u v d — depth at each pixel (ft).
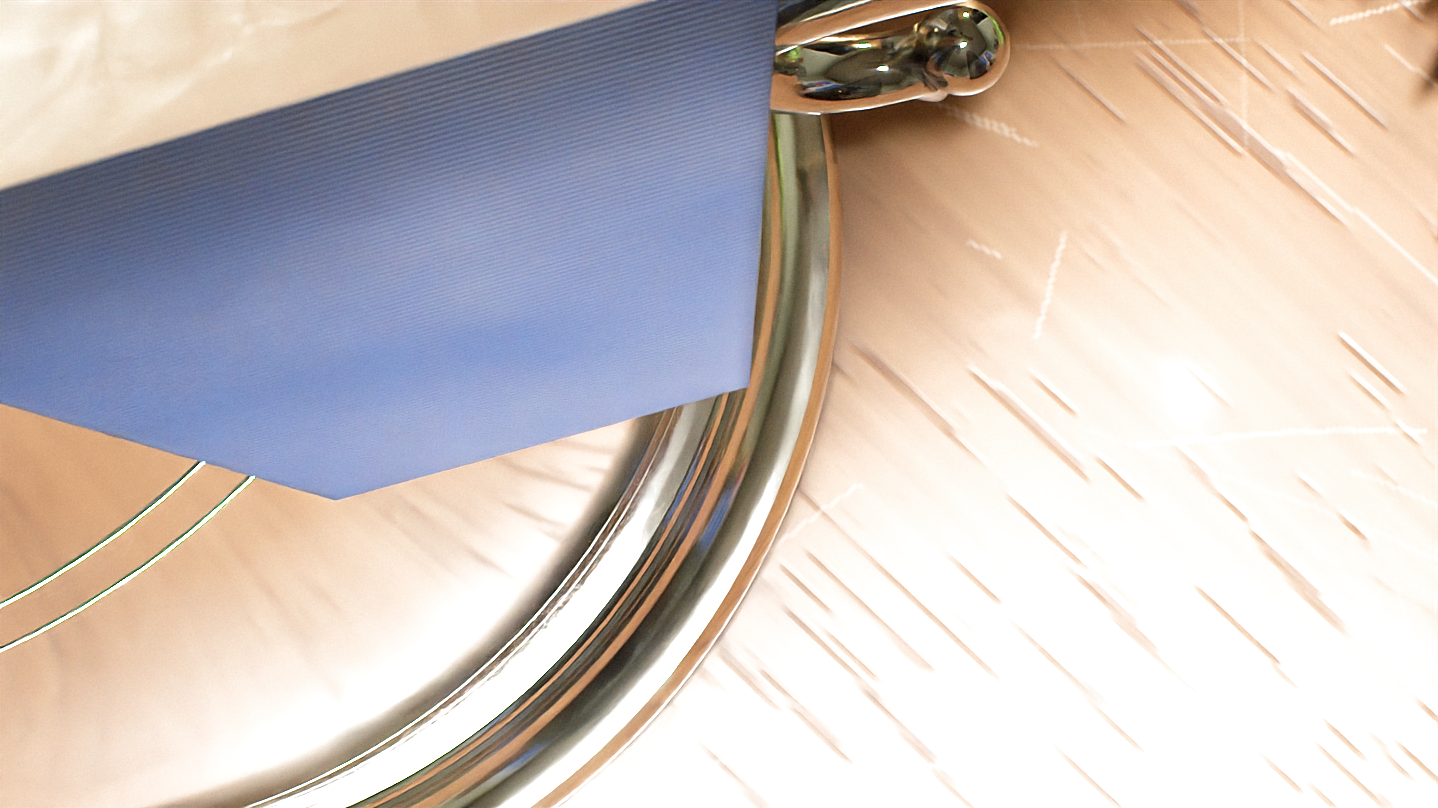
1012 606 0.679
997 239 0.695
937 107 0.702
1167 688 0.672
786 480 0.664
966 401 0.688
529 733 0.651
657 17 0.185
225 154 0.189
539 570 0.572
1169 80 0.698
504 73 0.188
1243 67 0.697
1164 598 0.676
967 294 0.693
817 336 0.668
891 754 0.675
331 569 0.476
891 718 0.677
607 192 0.223
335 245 0.218
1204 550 0.677
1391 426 0.678
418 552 0.501
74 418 0.250
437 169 0.205
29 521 0.394
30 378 0.232
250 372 0.251
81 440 0.385
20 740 0.471
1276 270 0.687
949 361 0.690
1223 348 0.685
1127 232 0.692
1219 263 0.689
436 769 0.637
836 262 0.673
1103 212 0.694
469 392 0.283
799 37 0.567
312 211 0.207
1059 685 0.674
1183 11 0.701
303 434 0.282
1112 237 0.692
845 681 0.679
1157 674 0.673
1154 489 0.681
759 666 0.682
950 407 0.688
